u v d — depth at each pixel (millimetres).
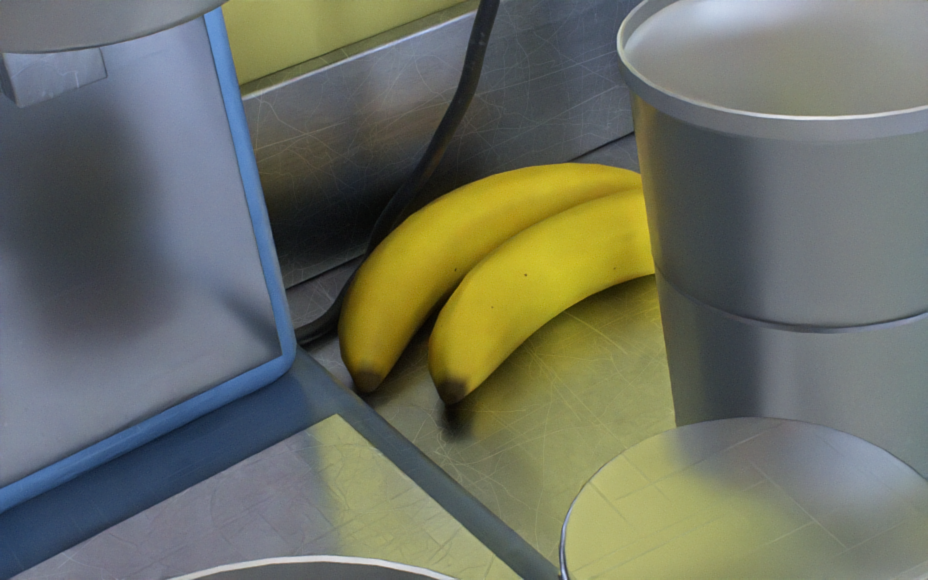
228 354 431
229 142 402
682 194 318
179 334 418
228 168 405
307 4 553
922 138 288
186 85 387
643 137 326
